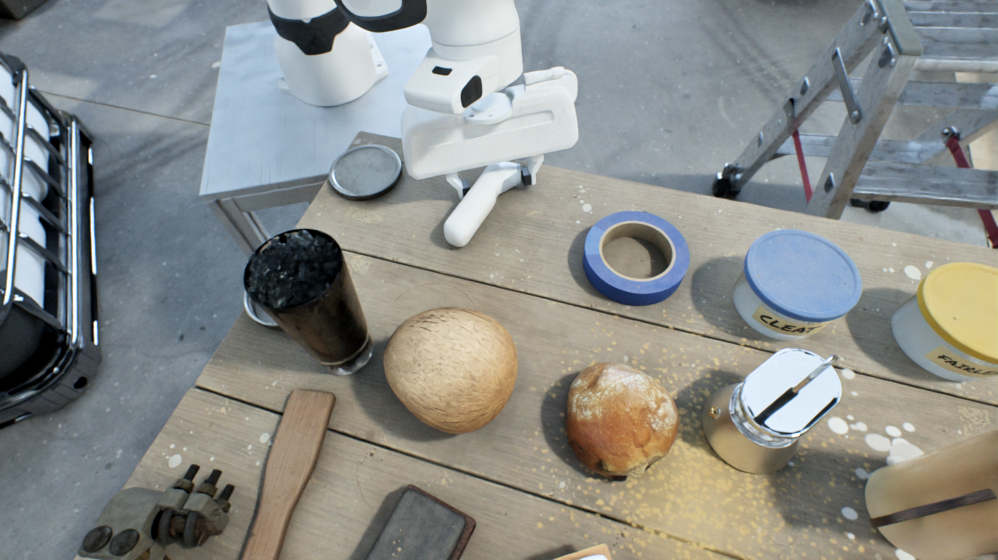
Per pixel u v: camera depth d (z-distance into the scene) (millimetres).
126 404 1388
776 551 421
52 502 1258
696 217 616
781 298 482
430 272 587
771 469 446
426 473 466
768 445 423
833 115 1895
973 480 354
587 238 572
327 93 838
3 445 1342
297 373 525
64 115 1906
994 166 1718
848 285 487
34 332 1303
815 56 2091
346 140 806
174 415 506
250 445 486
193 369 1437
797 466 456
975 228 1589
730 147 1827
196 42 2334
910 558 414
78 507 1249
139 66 2248
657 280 539
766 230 601
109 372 1443
